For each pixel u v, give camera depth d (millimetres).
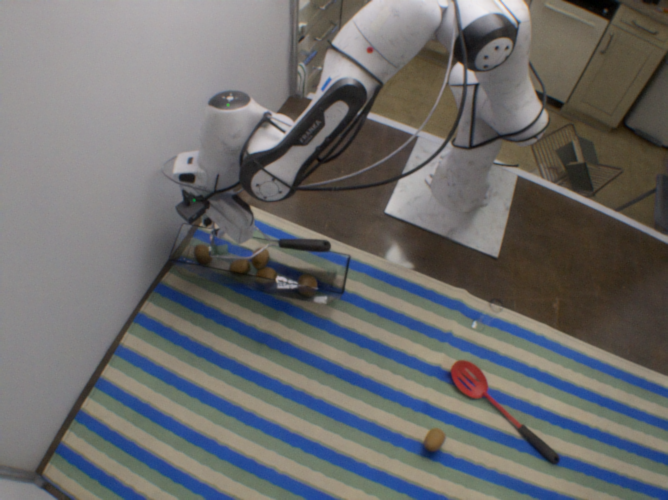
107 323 917
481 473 865
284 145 680
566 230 1198
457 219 1178
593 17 2057
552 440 902
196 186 873
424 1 581
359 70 636
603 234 1201
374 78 645
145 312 1006
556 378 977
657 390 964
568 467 870
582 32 2158
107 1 564
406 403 937
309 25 1718
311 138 675
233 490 826
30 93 512
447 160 1139
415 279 1091
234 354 971
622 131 2660
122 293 935
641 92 2494
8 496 609
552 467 871
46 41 498
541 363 995
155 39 707
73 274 751
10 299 614
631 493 835
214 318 1010
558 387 965
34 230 620
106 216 786
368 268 1097
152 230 961
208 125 731
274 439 884
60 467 812
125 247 884
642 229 1227
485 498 838
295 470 855
